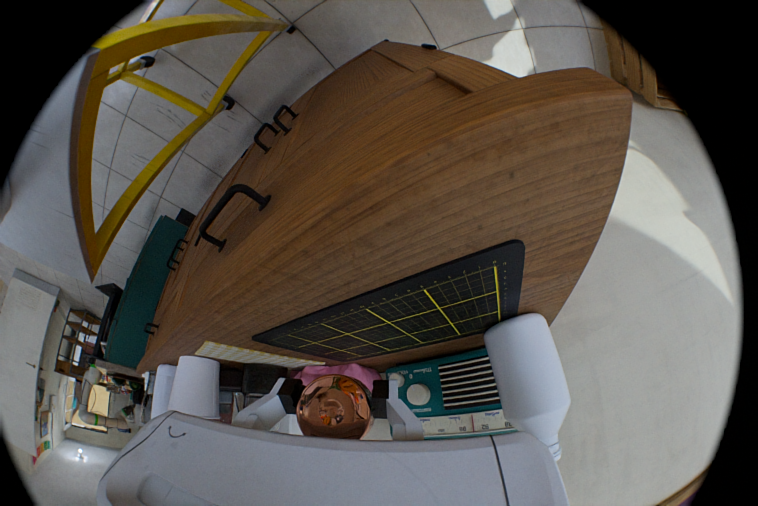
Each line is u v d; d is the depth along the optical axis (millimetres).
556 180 68
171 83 381
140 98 366
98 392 4446
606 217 81
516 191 77
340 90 279
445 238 107
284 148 263
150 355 327
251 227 223
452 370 340
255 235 123
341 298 162
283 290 146
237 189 180
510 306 187
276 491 61
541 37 252
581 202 76
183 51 287
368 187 79
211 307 161
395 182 77
